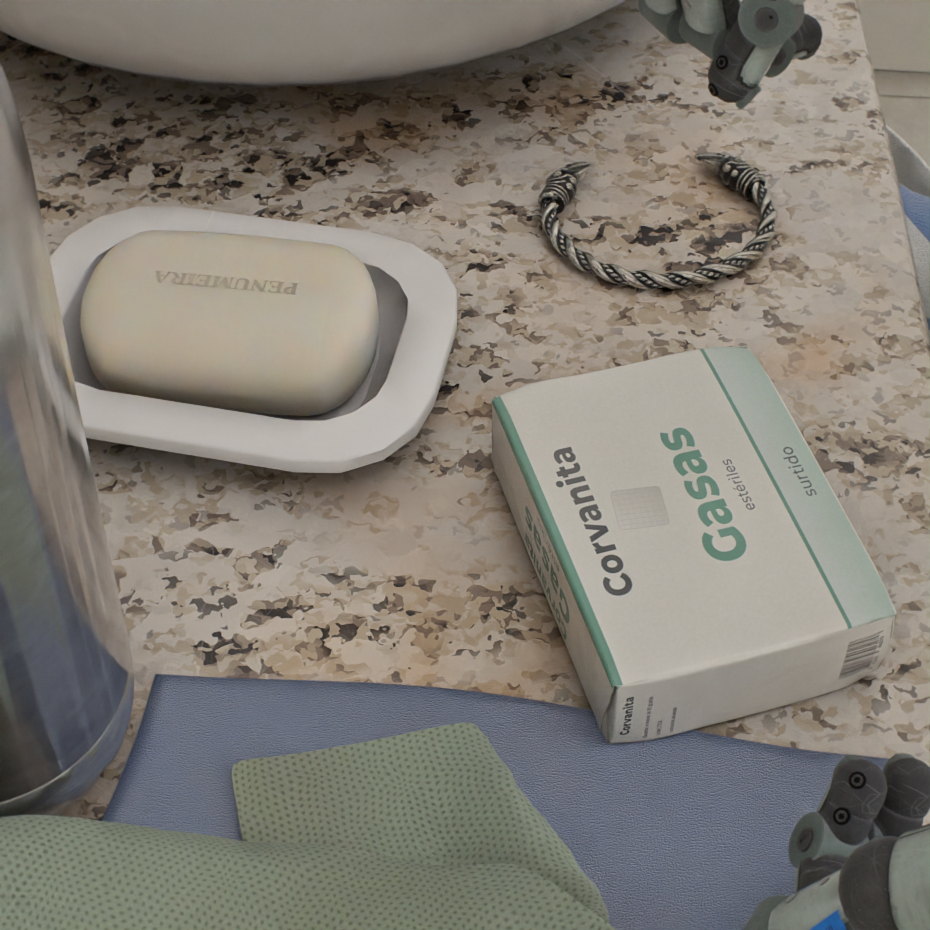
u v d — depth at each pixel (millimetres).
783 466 476
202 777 446
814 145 610
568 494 469
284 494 508
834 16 661
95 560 394
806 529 462
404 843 432
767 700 454
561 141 610
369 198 591
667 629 441
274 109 623
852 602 446
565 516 464
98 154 608
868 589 449
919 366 541
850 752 452
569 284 564
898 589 485
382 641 475
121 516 503
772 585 449
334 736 454
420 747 447
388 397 505
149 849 405
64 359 357
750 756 450
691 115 620
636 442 481
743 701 450
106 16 557
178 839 411
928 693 463
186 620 480
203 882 401
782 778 445
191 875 401
